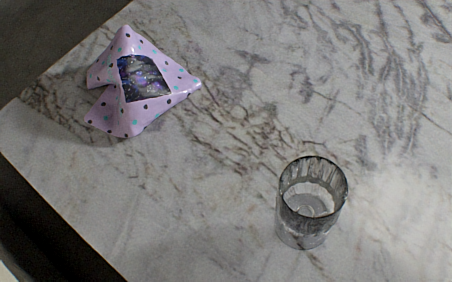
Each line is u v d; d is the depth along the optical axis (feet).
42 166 2.250
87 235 2.065
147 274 1.967
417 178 2.130
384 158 2.191
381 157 2.194
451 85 2.386
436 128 2.259
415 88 2.384
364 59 2.491
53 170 2.236
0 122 2.394
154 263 1.991
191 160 2.232
